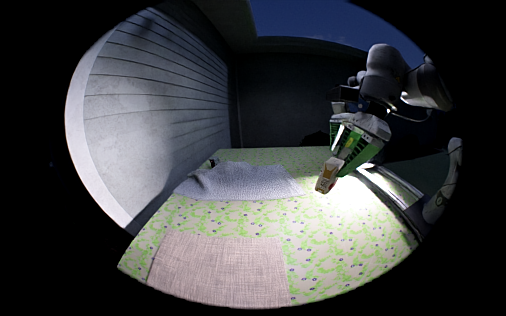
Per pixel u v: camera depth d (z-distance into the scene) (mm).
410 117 2028
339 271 95
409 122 2101
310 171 772
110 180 287
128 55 230
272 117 2638
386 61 84
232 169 750
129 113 405
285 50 1928
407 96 110
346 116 319
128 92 358
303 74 2215
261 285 98
